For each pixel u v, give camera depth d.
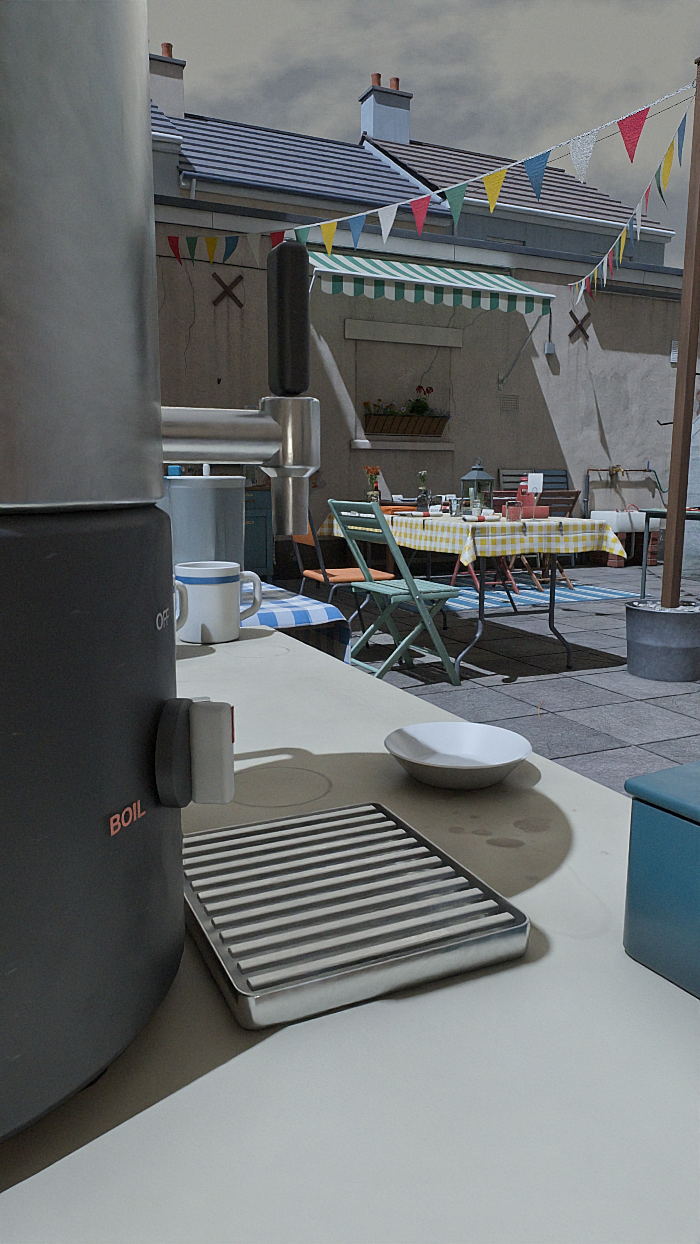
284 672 0.878
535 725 3.262
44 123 0.217
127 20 0.250
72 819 0.244
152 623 0.278
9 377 0.216
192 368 7.237
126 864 0.268
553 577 4.093
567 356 8.840
